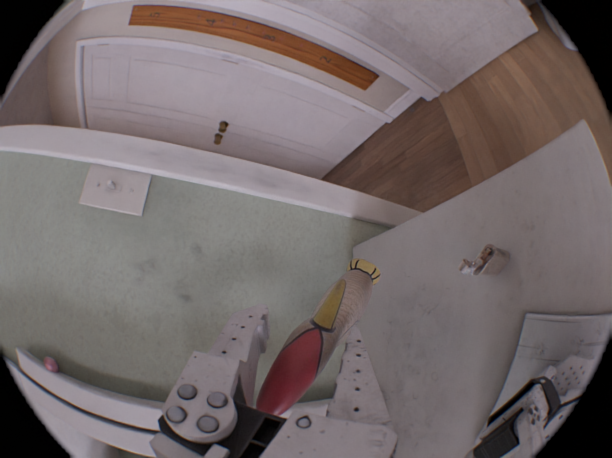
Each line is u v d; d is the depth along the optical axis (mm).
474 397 206
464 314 259
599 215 108
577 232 141
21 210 225
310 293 437
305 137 1825
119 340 274
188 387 65
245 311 131
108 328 272
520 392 103
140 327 297
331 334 113
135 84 1224
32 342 176
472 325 245
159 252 346
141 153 360
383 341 365
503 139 895
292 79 1332
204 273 368
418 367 296
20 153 230
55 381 153
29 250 225
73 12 374
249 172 442
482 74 973
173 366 300
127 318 292
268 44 1106
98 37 779
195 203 396
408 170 1443
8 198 203
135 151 355
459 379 235
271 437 64
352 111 1579
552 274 166
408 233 367
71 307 249
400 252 375
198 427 53
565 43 296
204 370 75
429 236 332
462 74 1046
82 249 285
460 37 833
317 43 1120
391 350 346
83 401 170
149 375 277
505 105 868
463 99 1105
